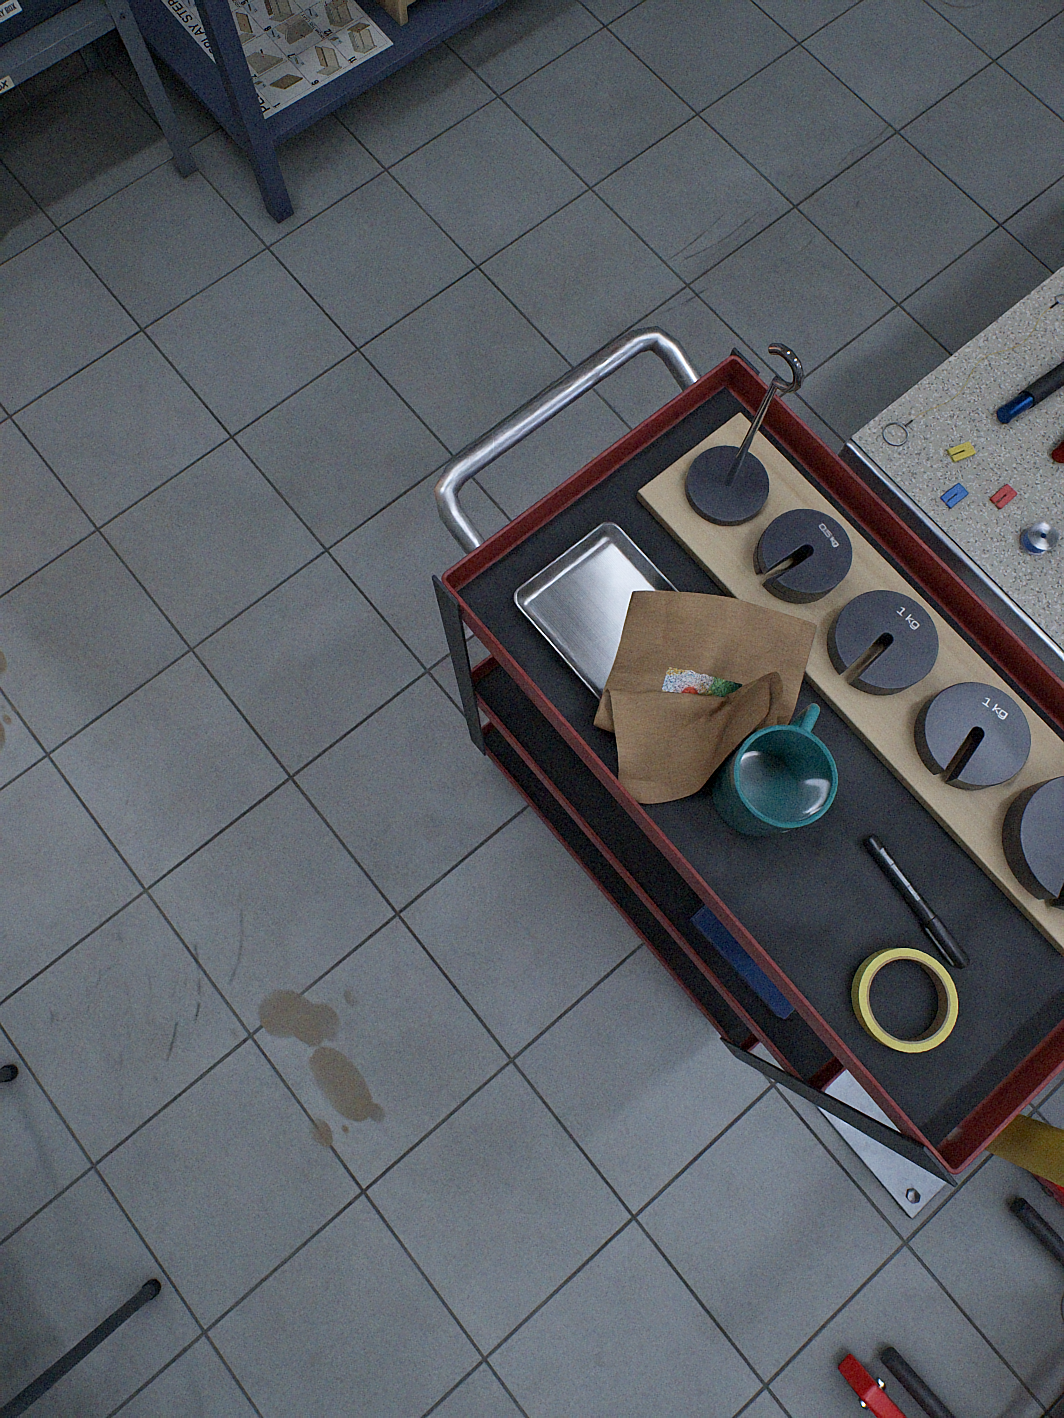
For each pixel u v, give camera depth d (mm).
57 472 1710
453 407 1758
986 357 887
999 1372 1382
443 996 1498
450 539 1692
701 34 1986
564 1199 1429
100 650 1629
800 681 803
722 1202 1432
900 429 866
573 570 834
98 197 1858
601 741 798
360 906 1530
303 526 1693
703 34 1986
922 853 780
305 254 1834
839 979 754
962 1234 1427
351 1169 1434
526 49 1968
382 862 1548
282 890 1534
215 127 1904
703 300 1826
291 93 1732
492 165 1894
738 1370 1377
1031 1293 1409
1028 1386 1378
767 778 787
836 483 848
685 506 838
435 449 1735
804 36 1990
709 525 834
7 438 1725
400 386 1766
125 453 1722
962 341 1813
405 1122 1451
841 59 1977
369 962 1509
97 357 1770
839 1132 1450
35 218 1843
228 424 1740
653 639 812
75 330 1783
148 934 1513
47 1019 1479
